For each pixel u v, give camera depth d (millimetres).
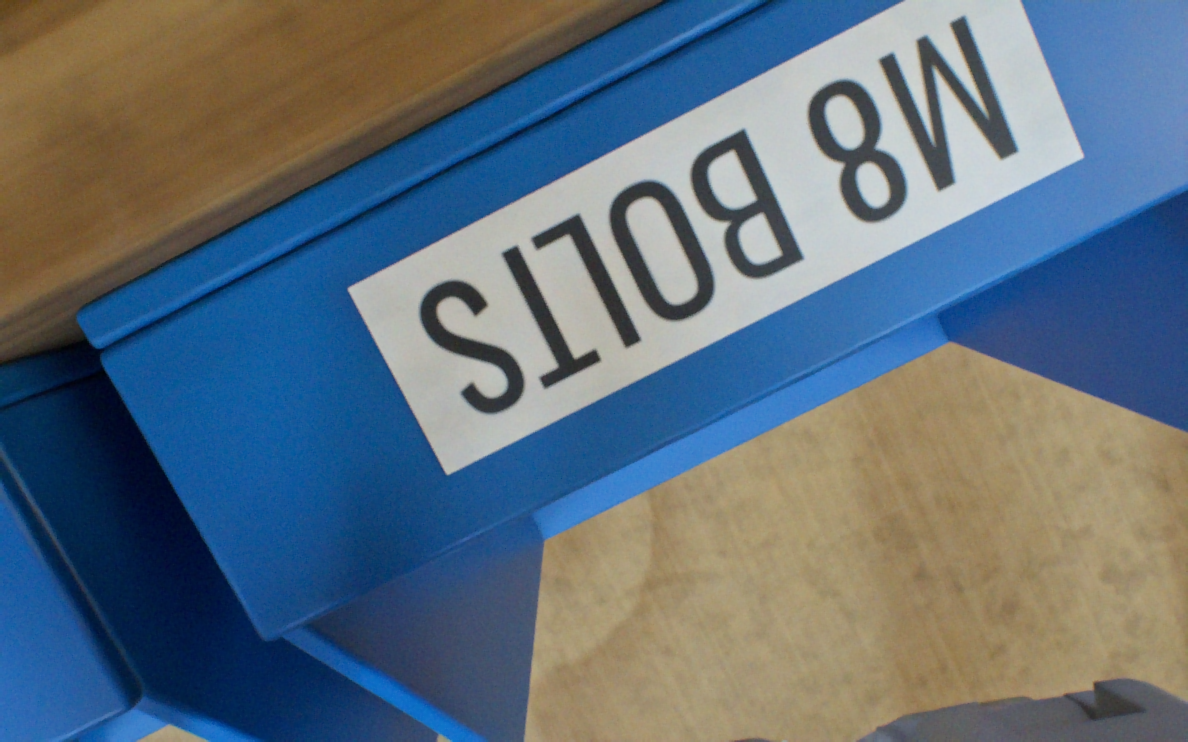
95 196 72
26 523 90
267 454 88
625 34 83
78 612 91
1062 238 86
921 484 242
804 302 86
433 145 84
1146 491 242
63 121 72
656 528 243
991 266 86
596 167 84
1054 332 162
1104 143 85
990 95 83
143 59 71
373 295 86
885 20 83
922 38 83
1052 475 241
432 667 121
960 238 86
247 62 71
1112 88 84
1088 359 154
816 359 87
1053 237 86
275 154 72
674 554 244
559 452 88
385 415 88
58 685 92
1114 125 84
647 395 88
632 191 85
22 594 90
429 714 116
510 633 162
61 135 72
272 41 71
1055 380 171
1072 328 154
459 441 88
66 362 108
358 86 71
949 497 242
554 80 83
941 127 84
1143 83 84
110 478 105
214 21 71
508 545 190
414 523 89
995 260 86
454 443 88
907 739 54
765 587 245
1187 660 249
